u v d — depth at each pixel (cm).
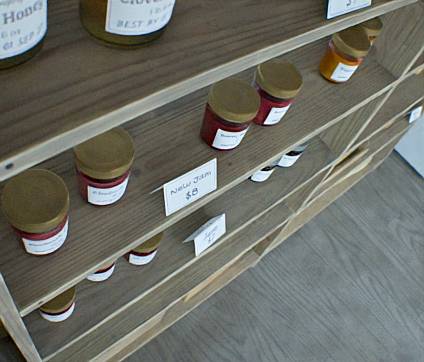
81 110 32.5
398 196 222.8
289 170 112.7
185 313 153.5
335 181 156.5
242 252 132.2
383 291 189.5
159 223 61.8
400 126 182.9
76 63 35.0
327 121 81.6
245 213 102.5
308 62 90.0
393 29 90.9
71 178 62.2
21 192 48.2
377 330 178.3
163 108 73.4
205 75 38.2
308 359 164.8
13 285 52.0
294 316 173.4
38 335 76.8
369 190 219.8
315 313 176.2
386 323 181.1
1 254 53.6
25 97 31.9
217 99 63.3
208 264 127.4
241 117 63.3
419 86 149.2
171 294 119.8
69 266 55.2
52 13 37.6
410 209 220.1
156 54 37.7
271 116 73.2
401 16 88.0
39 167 61.8
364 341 174.2
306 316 174.6
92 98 33.4
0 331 135.6
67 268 55.0
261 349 162.8
